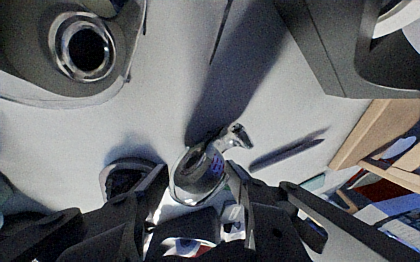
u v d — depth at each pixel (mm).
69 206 151
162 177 77
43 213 150
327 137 170
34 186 124
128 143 115
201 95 102
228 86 102
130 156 125
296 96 121
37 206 141
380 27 66
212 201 216
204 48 84
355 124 165
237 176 68
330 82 104
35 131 94
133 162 119
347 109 145
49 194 134
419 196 971
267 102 118
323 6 61
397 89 78
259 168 164
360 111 152
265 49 91
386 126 154
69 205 150
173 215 219
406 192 1205
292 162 191
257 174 192
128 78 85
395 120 150
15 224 128
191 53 84
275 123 136
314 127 153
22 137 94
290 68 103
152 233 232
